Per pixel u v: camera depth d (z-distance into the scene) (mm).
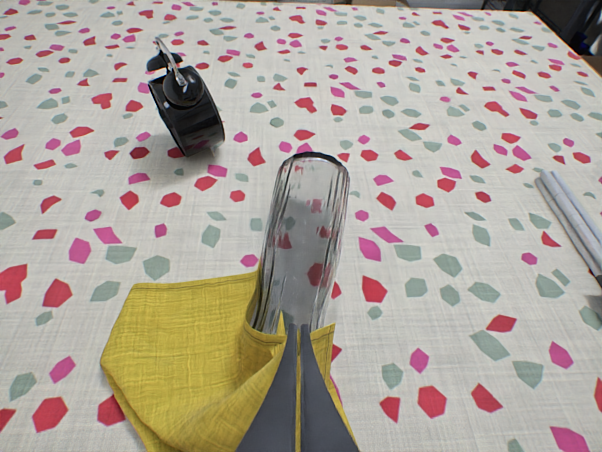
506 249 394
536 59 676
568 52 701
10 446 261
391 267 373
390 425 282
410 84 599
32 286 340
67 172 435
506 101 580
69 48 618
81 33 653
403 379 304
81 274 350
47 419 273
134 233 384
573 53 699
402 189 444
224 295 342
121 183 428
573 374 313
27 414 274
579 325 342
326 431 131
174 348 305
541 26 772
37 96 527
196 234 387
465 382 305
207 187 430
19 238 373
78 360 300
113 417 276
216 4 761
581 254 393
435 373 308
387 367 309
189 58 616
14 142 463
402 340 325
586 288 368
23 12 694
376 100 564
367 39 693
